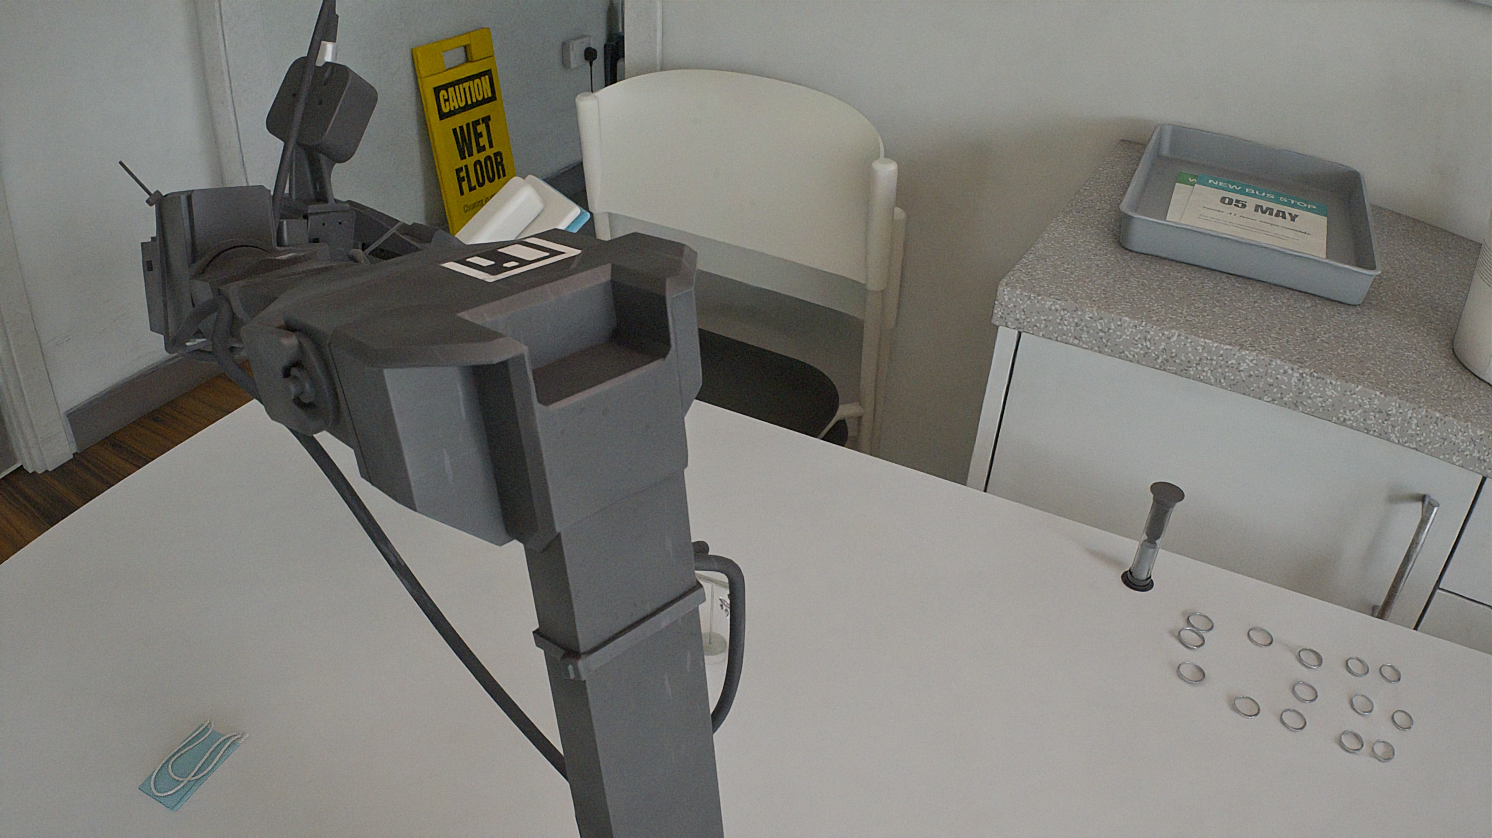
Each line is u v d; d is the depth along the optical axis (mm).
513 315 257
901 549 866
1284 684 750
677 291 260
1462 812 632
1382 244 1075
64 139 1932
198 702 700
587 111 1474
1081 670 760
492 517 265
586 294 270
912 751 694
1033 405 1025
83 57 1905
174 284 463
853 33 1426
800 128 1398
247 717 693
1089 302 919
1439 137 1098
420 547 846
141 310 2232
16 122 1814
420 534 859
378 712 704
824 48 1457
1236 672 761
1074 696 739
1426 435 801
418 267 322
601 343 277
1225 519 975
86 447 2189
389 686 723
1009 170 1402
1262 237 1041
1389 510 885
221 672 725
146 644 741
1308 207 1123
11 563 798
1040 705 731
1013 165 1397
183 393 2385
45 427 2074
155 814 619
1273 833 638
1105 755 696
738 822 644
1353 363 848
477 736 691
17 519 1976
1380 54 1097
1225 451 946
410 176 2824
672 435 272
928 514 906
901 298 1574
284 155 524
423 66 2700
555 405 245
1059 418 1017
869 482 942
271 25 2295
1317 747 698
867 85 1450
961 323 1542
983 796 666
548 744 399
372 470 255
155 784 635
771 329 1724
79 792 623
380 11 2558
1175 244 989
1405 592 907
